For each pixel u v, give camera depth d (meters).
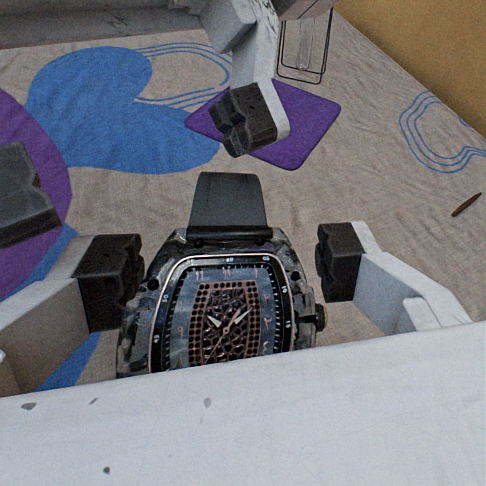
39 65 0.640
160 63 0.714
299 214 0.492
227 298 0.087
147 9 0.104
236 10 0.098
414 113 0.739
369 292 0.093
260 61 0.100
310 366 0.054
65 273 0.074
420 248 0.484
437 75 0.891
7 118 0.531
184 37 0.811
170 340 0.080
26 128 0.522
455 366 0.056
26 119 0.536
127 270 0.082
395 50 1.013
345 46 0.925
